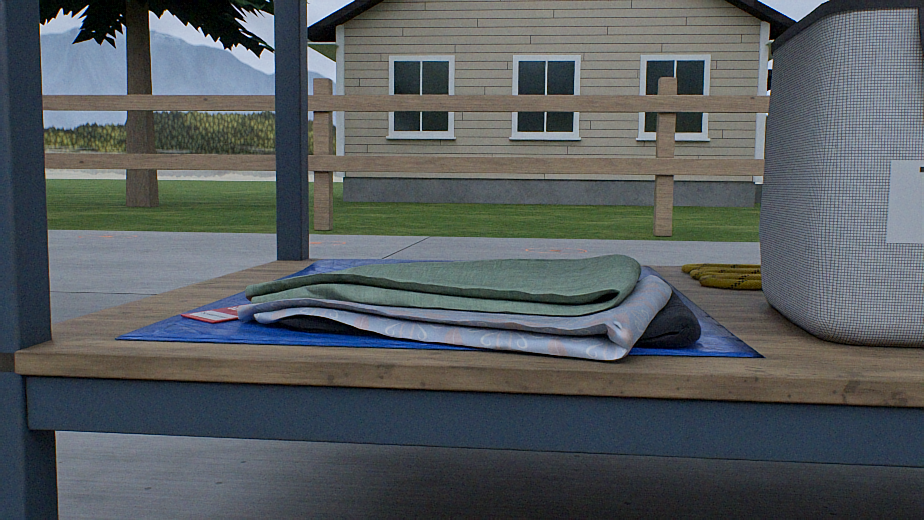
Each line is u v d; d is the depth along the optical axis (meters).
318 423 0.544
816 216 0.607
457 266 0.823
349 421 0.542
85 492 0.962
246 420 0.549
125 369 0.549
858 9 0.577
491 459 1.093
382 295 0.646
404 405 0.537
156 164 6.112
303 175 1.199
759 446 0.517
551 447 0.530
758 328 0.673
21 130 0.554
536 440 0.531
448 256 4.070
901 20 0.570
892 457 0.510
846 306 0.595
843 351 0.583
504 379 0.524
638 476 1.035
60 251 4.100
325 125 5.990
